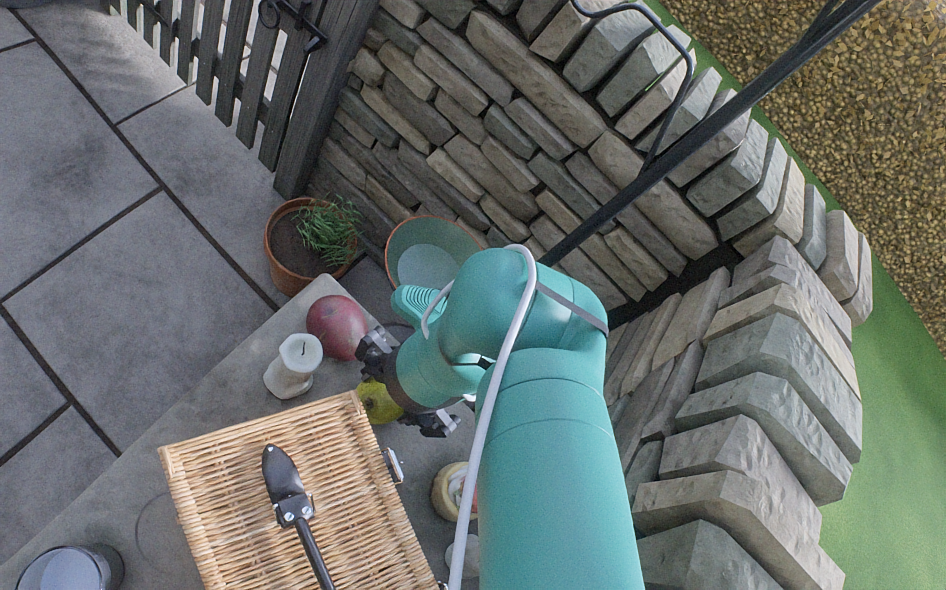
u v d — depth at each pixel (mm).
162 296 1304
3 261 1114
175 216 1410
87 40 1479
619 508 196
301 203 1392
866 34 2935
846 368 695
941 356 3883
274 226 1345
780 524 472
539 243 1245
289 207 1379
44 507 956
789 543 468
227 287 1405
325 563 437
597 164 1006
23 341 1076
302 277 1286
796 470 593
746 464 535
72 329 1147
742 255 957
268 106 1388
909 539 2407
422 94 1127
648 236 1045
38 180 1237
